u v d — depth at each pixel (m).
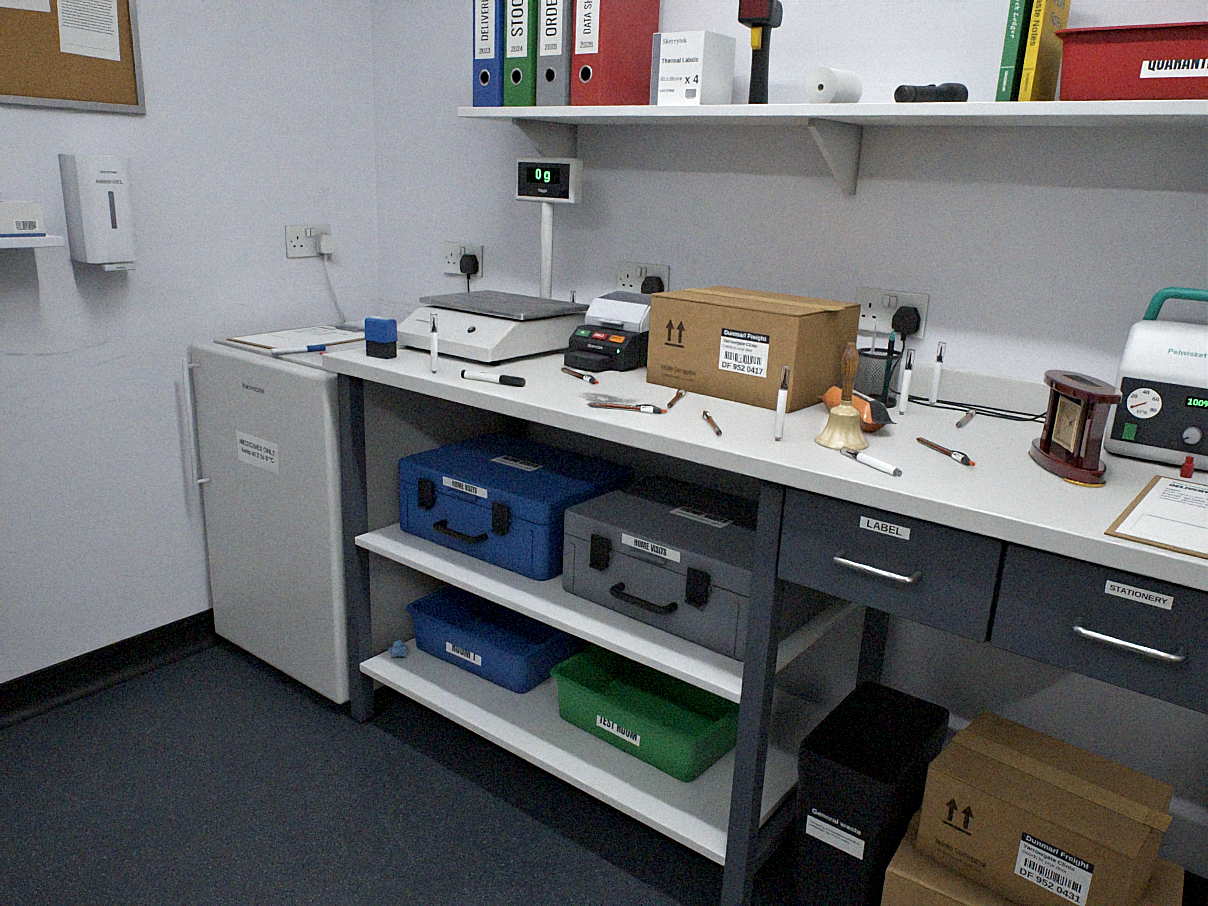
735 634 1.602
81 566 2.250
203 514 2.480
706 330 1.710
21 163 1.971
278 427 2.145
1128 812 1.386
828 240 1.894
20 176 1.975
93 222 2.019
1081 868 1.344
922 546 1.256
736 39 1.928
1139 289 1.575
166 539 2.411
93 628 2.305
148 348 2.270
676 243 2.117
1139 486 1.306
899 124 1.731
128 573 2.348
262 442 2.197
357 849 1.825
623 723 1.856
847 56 1.796
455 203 2.518
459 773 2.066
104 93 2.063
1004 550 1.208
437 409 2.280
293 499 2.168
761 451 1.398
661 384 1.802
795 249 1.942
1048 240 1.645
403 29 2.506
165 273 2.265
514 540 1.907
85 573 2.261
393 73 2.563
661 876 1.788
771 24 1.711
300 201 2.517
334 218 2.613
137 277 2.213
